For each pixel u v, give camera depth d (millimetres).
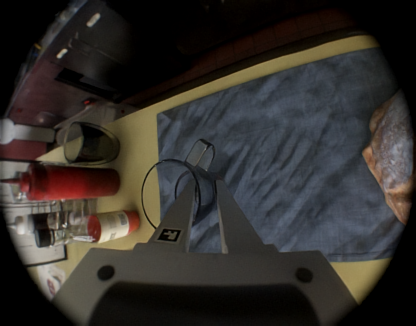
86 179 313
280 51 1154
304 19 1084
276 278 60
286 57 234
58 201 332
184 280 59
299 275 58
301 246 207
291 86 228
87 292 52
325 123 206
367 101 185
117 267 63
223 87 278
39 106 1662
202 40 1231
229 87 273
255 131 247
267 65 247
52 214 348
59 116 1960
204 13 1010
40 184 246
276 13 1025
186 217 121
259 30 1236
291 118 226
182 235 102
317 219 202
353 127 191
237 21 1084
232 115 265
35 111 1747
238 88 264
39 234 201
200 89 298
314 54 217
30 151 2467
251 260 68
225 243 96
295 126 223
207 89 291
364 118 186
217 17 1046
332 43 206
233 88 268
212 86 287
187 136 302
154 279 59
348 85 195
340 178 194
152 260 68
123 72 1386
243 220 118
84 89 1552
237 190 252
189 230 119
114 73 1381
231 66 1323
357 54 190
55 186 267
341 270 184
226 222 116
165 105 333
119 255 69
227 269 64
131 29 994
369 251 171
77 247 454
